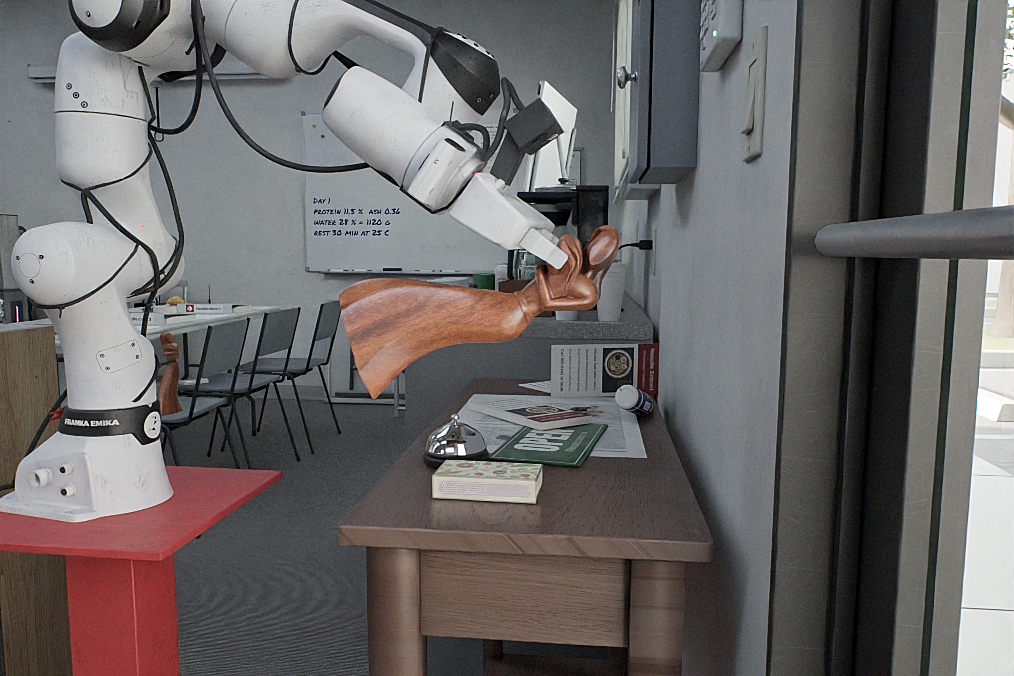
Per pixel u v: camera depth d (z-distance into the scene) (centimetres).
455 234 527.2
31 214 560.2
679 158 116.8
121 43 91.8
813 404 59.4
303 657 202.9
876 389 56.9
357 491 342.6
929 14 49.0
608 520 78.0
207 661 200.7
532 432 114.1
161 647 111.5
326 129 528.4
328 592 241.5
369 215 532.1
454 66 85.8
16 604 163.0
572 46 505.8
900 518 52.1
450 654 189.1
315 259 539.8
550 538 74.0
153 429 106.8
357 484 352.8
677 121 116.2
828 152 57.2
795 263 58.3
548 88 325.4
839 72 56.4
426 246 530.3
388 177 89.2
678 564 75.4
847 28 56.0
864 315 57.1
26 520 100.3
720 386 91.9
